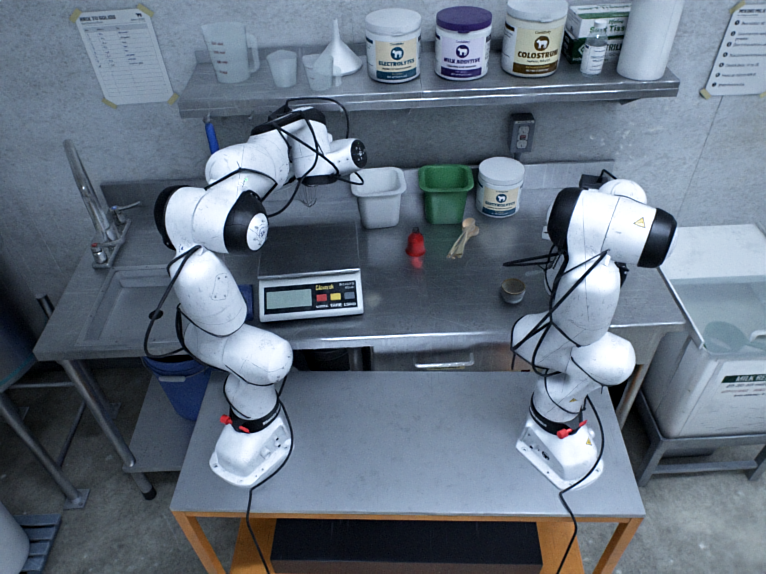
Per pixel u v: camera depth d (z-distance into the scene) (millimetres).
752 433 2000
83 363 2311
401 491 1388
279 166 1168
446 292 1719
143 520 2176
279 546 1767
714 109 1932
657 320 1610
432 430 1508
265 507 1369
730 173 2104
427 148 1998
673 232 964
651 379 2075
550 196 2062
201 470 1445
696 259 2007
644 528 2094
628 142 2007
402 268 1804
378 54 1564
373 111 1900
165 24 1694
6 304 1778
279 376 1236
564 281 1042
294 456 1466
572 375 1238
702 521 2105
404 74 1595
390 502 1368
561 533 1870
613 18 1594
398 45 1537
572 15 1644
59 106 1852
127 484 2286
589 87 1574
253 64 1741
